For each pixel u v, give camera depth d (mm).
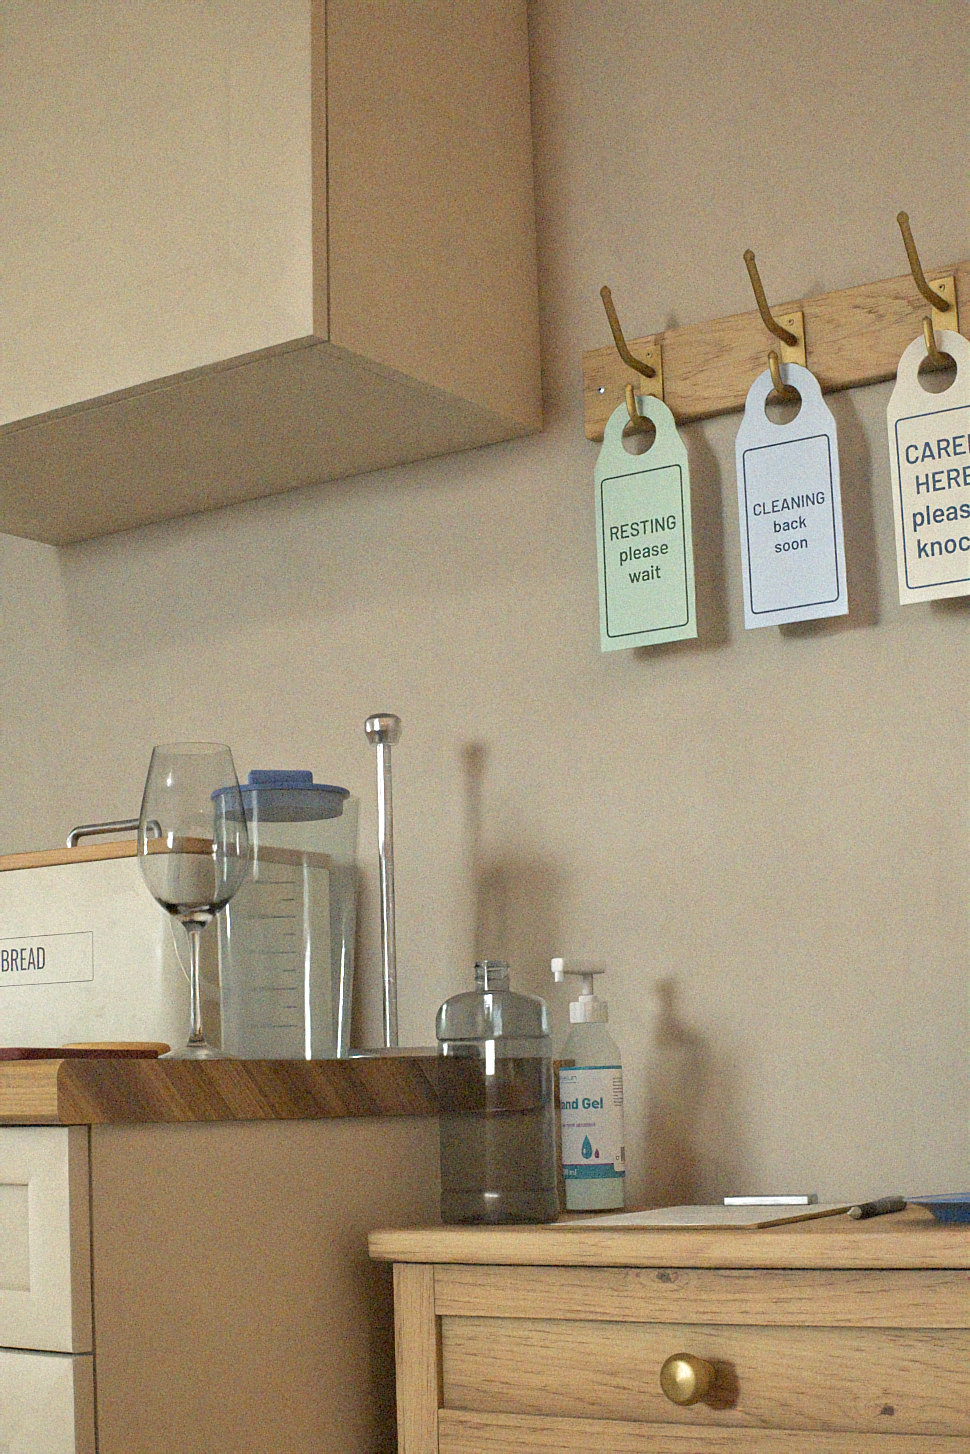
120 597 2180
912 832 1668
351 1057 1714
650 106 1883
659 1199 1757
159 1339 1383
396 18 1788
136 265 1775
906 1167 1639
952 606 1670
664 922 1784
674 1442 1382
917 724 1676
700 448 1816
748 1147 1717
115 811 2150
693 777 1784
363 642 1996
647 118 1884
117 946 1798
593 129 1915
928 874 1657
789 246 1788
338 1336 1534
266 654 2061
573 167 1923
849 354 1726
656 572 1774
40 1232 1346
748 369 1777
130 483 2021
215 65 1753
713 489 1804
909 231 1631
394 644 1975
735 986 1740
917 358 1661
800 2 1807
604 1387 1425
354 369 1726
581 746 1850
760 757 1751
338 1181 1555
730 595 1783
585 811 1840
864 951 1680
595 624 1856
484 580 1927
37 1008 1844
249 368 1714
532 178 1942
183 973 1771
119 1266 1362
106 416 1820
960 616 1665
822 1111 1684
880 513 1714
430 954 1914
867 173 1754
